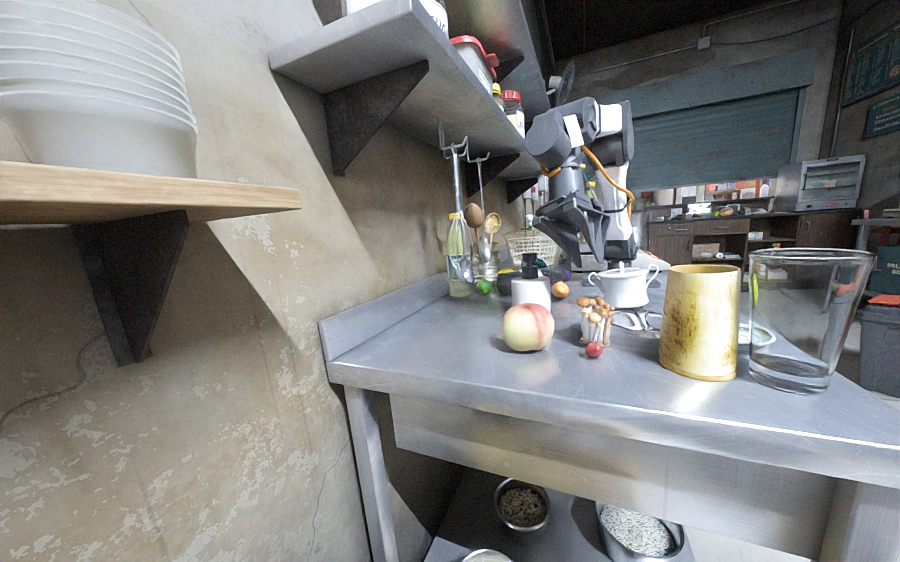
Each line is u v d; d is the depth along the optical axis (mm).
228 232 357
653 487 358
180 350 315
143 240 225
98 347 261
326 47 361
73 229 246
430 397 414
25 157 226
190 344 323
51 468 238
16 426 223
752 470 314
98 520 262
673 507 354
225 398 355
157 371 298
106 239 249
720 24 3633
